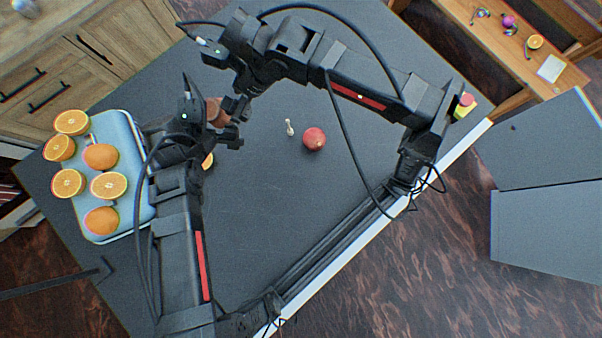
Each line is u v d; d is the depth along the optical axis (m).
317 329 1.563
